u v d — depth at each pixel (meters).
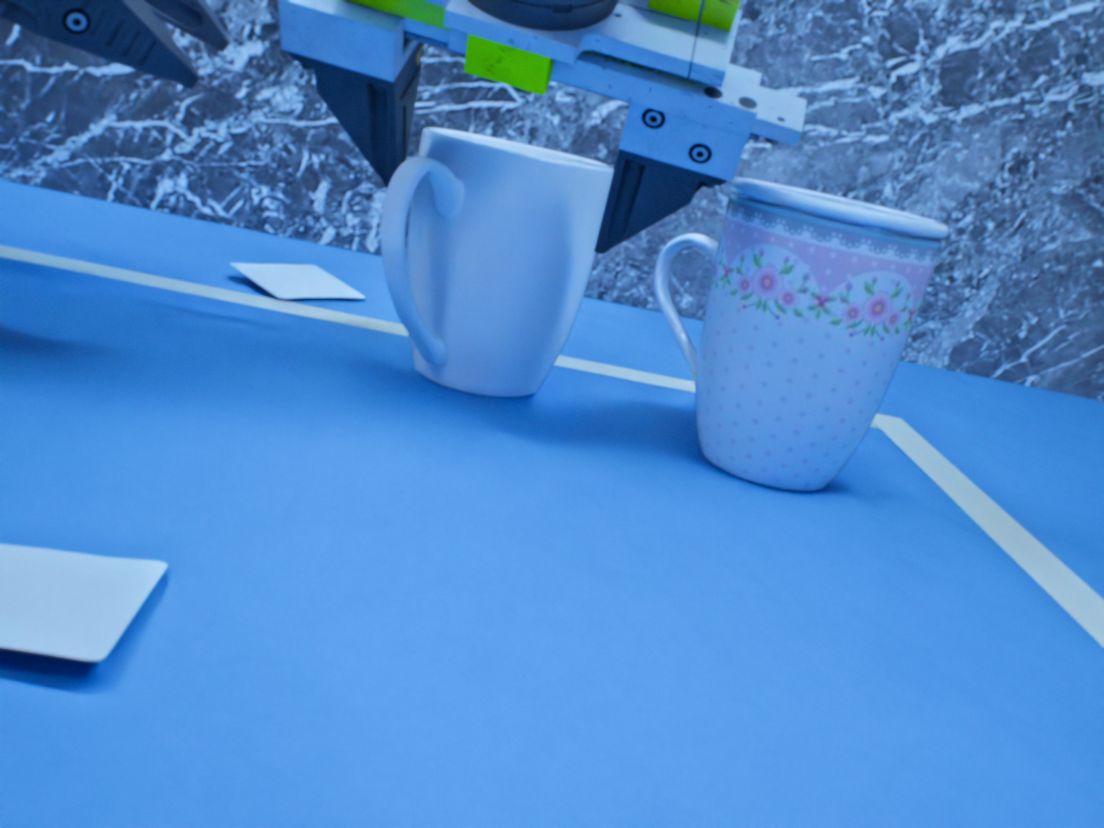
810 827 0.198
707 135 0.341
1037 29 0.663
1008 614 0.322
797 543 0.343
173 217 0.674
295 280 0.534
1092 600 0.348
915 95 0.673
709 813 0.196
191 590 0.234
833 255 0.351
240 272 0.559
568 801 0.191
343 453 0.335
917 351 0.729
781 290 0.361
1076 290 0.718
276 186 0.679
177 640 0.214
